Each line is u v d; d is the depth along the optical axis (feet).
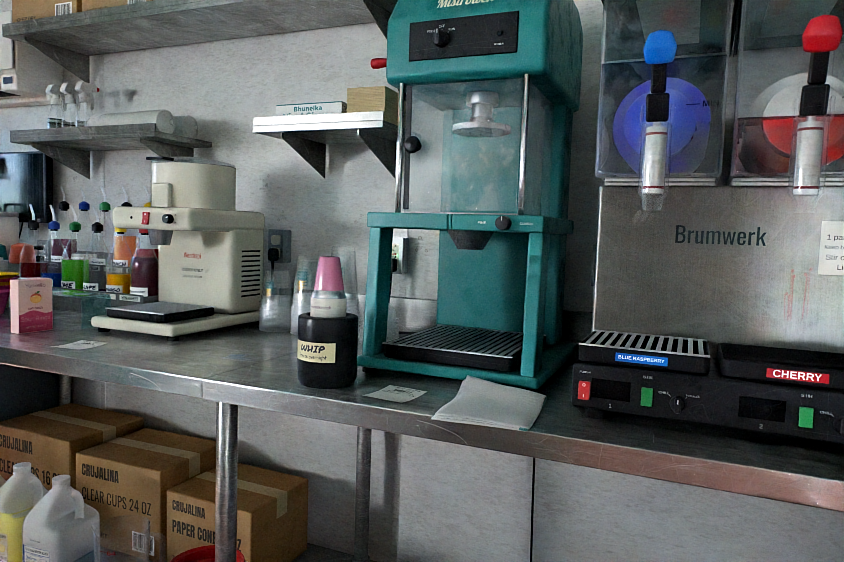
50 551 5.123
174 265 5.829
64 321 5.828
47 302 5.318
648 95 3.087
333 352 3.654
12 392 7.096
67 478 5.335
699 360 2.990
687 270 3.516
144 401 7.343
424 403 3.448
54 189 7.768
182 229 5.128
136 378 4.064
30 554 5.176
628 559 5.205
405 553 6.051
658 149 3.117
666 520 5.067
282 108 5.604
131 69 7.143
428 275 5.795
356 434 6.201
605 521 5.264
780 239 3.325
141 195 7.186
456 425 3.176
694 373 3.007
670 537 5.062
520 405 3.376
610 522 5.248
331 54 6.083
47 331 5.281
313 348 3.652
